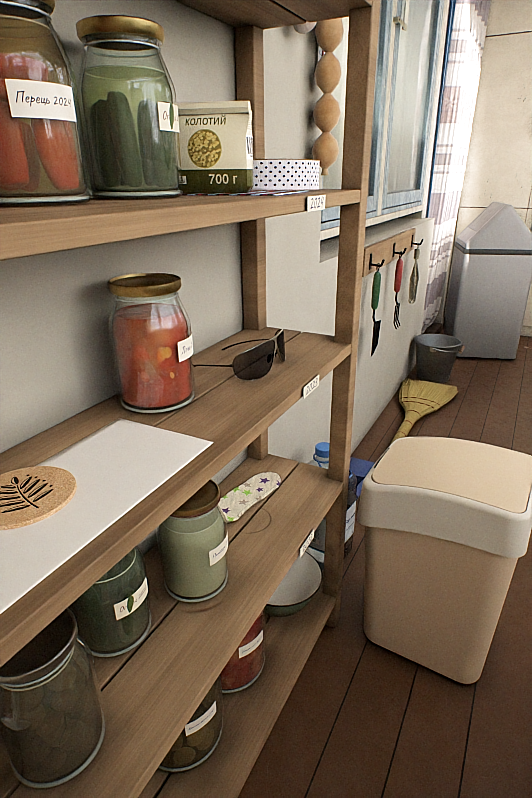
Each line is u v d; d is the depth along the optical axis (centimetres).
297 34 99.4
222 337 95.0
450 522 91.6
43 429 61.7
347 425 98.4
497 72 285.6
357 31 72.8
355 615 124.4
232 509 94.0
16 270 54.7
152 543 86.8
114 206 43.2
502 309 278.9
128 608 64.1
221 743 87.1
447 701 103.9
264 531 89.6
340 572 115.4
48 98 41.0
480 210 314.9
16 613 35.7
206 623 71.3
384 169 183.3
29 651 48.5
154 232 39.5
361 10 71.6
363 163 79.2
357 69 74.6
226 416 64.4
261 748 87.6
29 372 58.5
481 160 304.8
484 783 89.9
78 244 33.2
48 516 45.4
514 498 89.0
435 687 106.8
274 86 95.3
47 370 60.7
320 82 105.5
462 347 255.5
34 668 46.5
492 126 296.0
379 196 183.6
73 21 55.3
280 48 94.7
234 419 63.6
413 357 275.9
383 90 166.3
